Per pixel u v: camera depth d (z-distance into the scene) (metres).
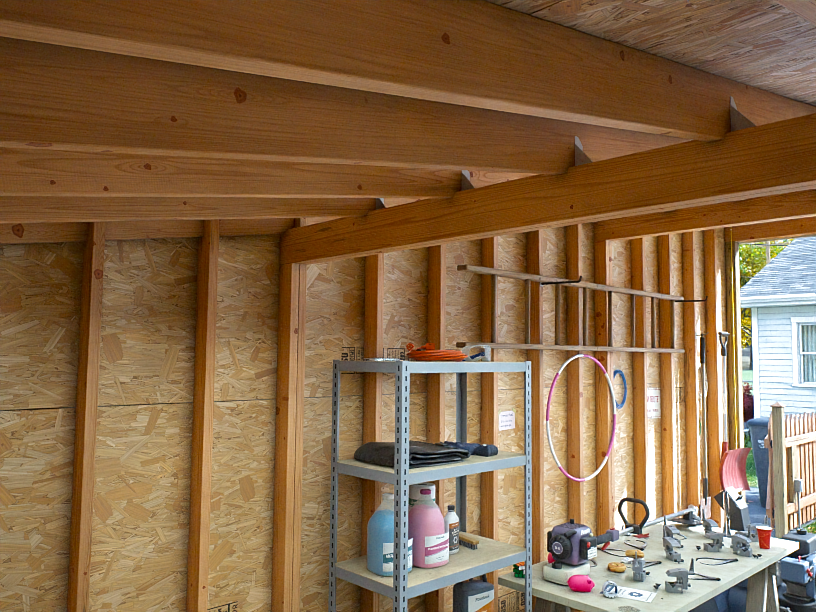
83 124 0.967
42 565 2.139
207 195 1.551
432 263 3.371
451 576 2.673
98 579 2.252
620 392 4.628
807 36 1.298
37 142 0.925
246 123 1.149
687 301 4.930
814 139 1.396
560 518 4.077
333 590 2.753
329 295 2.964
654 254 5.060
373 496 2.977
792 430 7.102
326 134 1.266
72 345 2.230
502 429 3.737
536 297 3.896
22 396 2.122
